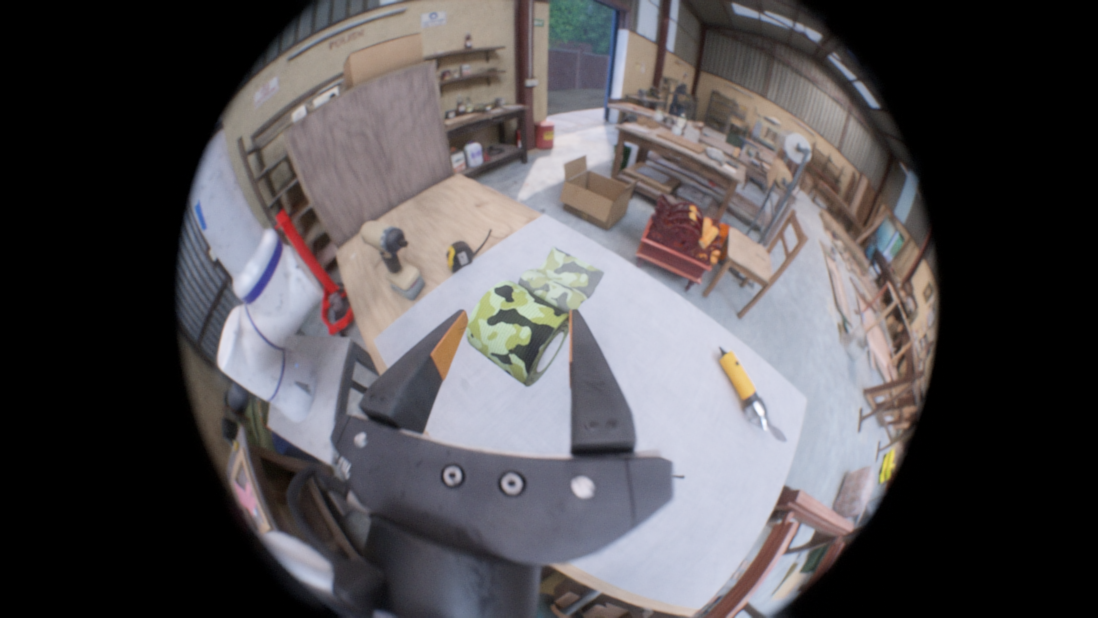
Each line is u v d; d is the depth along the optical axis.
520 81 2.354
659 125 2.229
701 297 1.651
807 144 0.748
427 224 0.743
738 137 4.719
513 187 2.471
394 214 0.795
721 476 0.320
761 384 0.432
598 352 0.107
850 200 3.469
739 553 0.183
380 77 0.422
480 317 0.142
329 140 0.429
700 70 5.436
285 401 0.258
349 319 1.352
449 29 1.211
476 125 2.000
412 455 0.056
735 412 0.400
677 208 1.531
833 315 1.570
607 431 0.069
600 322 0.535
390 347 0.474
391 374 0.091
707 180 2.523
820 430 0.882
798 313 1.580
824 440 0.813
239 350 0.138
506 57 1.960
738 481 0.304
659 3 2.245
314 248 1.610
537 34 1.899
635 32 2.762
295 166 0.363
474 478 0.053
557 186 2.494
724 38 3.537
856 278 2.141
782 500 0.334
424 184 0.887
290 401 0.272
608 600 0.204
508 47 1.852
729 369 0.434
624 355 0.489
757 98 4.633
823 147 3.543
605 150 3.311
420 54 0.477
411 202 0.841
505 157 2.578
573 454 0.072
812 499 0.238
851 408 0.864
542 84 2.646
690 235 1.310
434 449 0.059
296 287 0.273
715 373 0.459
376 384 0.084
